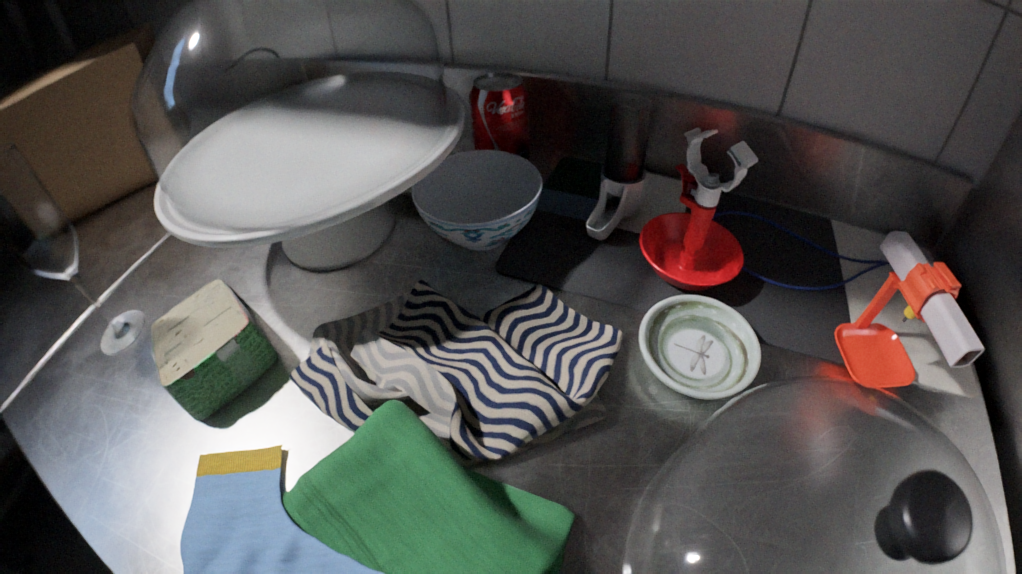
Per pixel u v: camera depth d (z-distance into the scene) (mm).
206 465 267
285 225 279
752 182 479
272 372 330
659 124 477
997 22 259
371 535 231
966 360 220
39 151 410
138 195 534
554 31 462
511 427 278
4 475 764
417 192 405
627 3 412
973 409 279
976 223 364
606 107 486
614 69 470
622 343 349
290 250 417
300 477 246
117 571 204
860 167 410
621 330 358
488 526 218
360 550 225
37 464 246
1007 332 289
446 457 241
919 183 388
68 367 320
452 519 225
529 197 428
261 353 320
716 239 407
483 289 392
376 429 246
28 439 261
